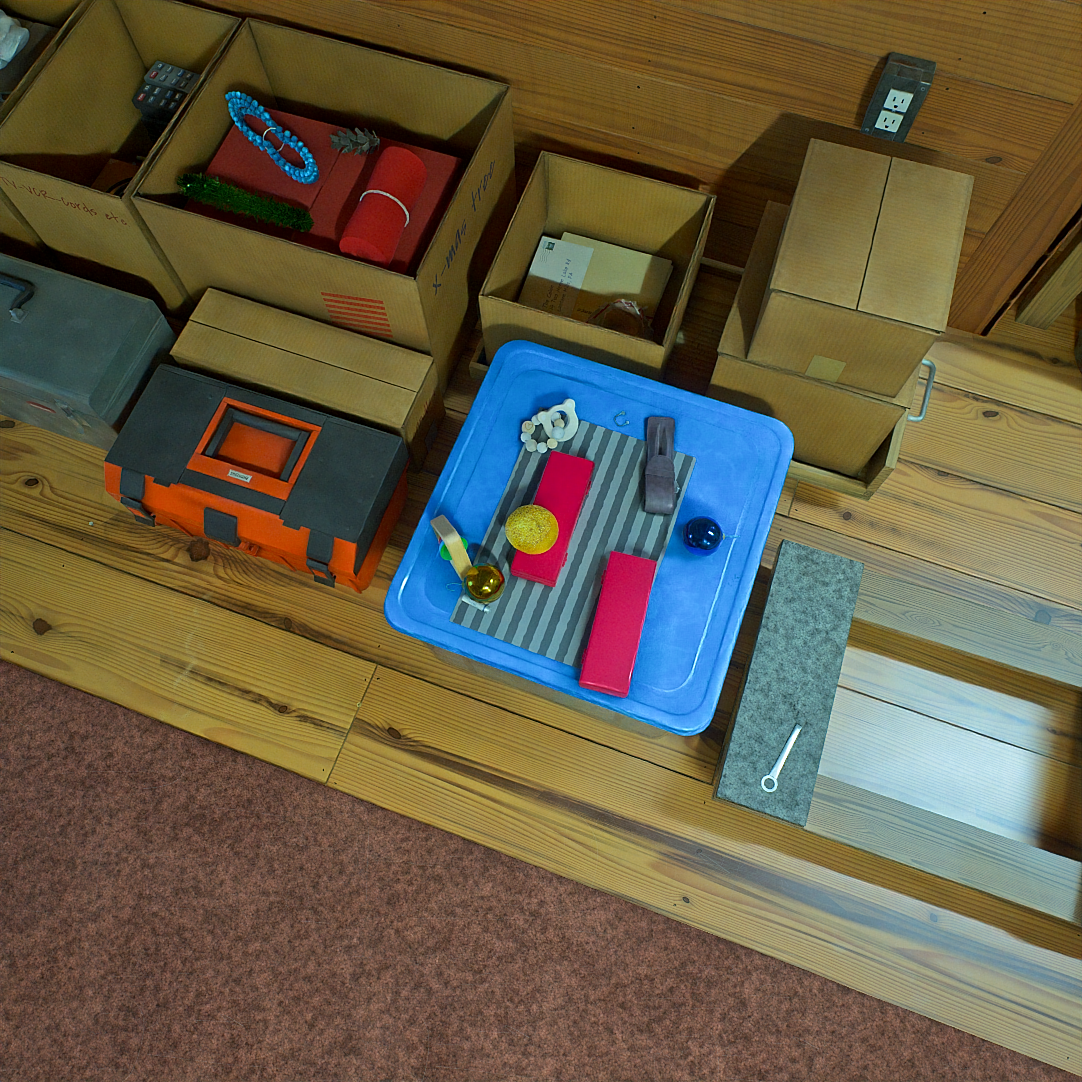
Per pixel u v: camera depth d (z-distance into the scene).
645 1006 1.372
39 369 1.523
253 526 1.475
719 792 1.370
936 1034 1.355
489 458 1.377
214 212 1.544
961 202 1.292
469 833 1.471
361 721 1.539
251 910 1.427
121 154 1.852
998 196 1.499
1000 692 1.546
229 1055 1.354
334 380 1.560
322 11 1.646
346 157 1.585
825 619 1.467
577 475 1.328
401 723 1.537
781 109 1.493
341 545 1.446
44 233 1.696
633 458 1.373
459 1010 1.373
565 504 1.311
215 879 1.444
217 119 1.622
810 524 1.666
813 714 1.411
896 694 1.547
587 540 1.324
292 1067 1.347
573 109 1.647
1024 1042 1.355
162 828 1.473
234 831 1.470
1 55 1.678
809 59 1.395
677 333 1.690
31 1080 1.344
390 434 1.508
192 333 1.598
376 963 1.397
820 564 1.501
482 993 1.381
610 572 1.272
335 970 1.394
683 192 1.570
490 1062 1.347
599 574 1.306
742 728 1.404
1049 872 1.348
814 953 1.402
